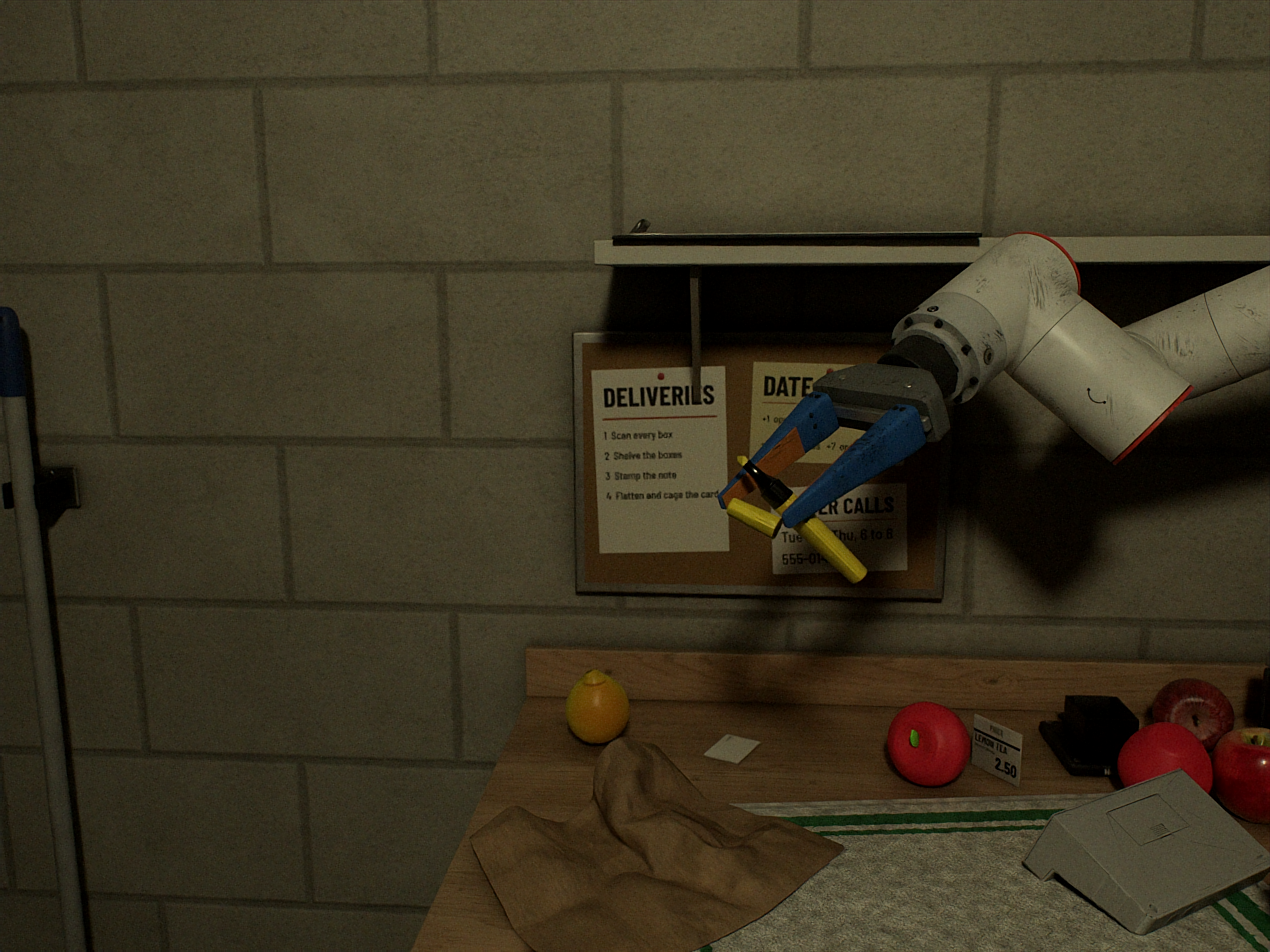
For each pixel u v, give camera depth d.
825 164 1.142
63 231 1.224
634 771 0.947
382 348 1.219
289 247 1.206
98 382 1.254
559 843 0.918
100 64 1.185
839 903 0.837
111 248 1.223
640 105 1.146
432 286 1.201
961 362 0.772
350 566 1.271
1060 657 1.222
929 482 1.178
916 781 1.026
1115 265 1.137
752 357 1.168
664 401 1.184
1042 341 0.795
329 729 1.313
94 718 1.336
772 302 1.174
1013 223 1.138
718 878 0.853
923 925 0.809
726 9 1.121
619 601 1.252
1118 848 0.832
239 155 1.191
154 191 1.206
